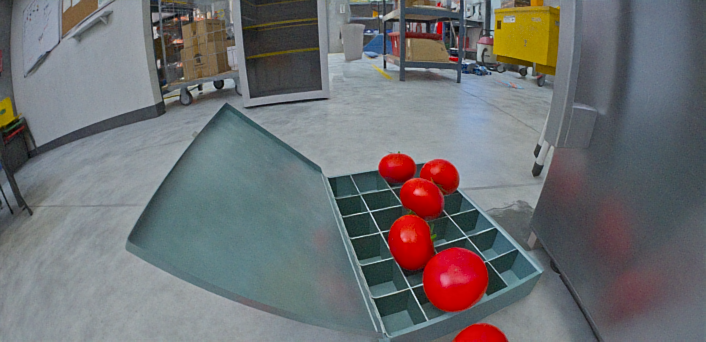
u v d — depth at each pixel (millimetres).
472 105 1270
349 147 794
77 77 1170
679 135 90
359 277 301
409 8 1619
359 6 6062
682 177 90
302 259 251
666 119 103
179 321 283
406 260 309
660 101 106
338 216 409
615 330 145
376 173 562
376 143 816
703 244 61
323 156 743
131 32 1140
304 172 456
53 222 434
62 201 545
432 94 1481
